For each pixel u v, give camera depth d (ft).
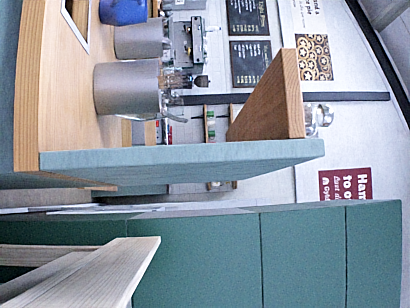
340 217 5.011
